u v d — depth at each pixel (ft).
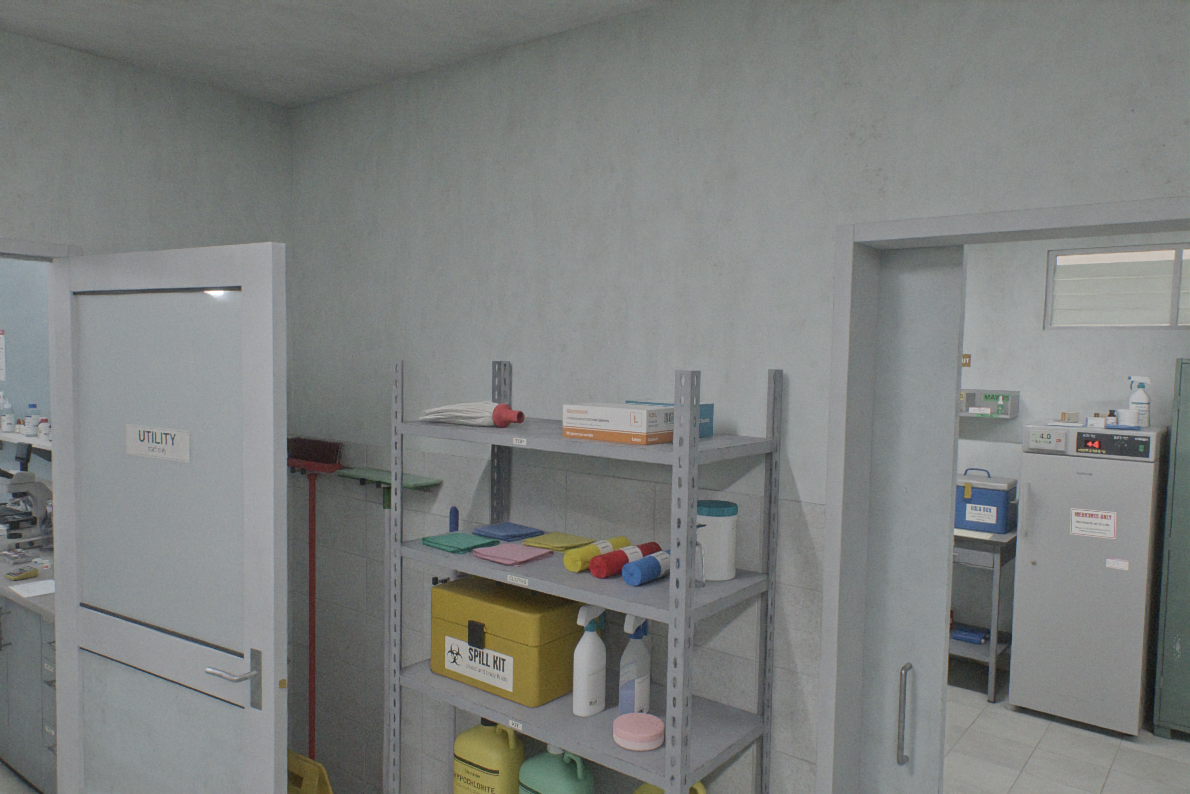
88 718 8.493
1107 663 13.722
